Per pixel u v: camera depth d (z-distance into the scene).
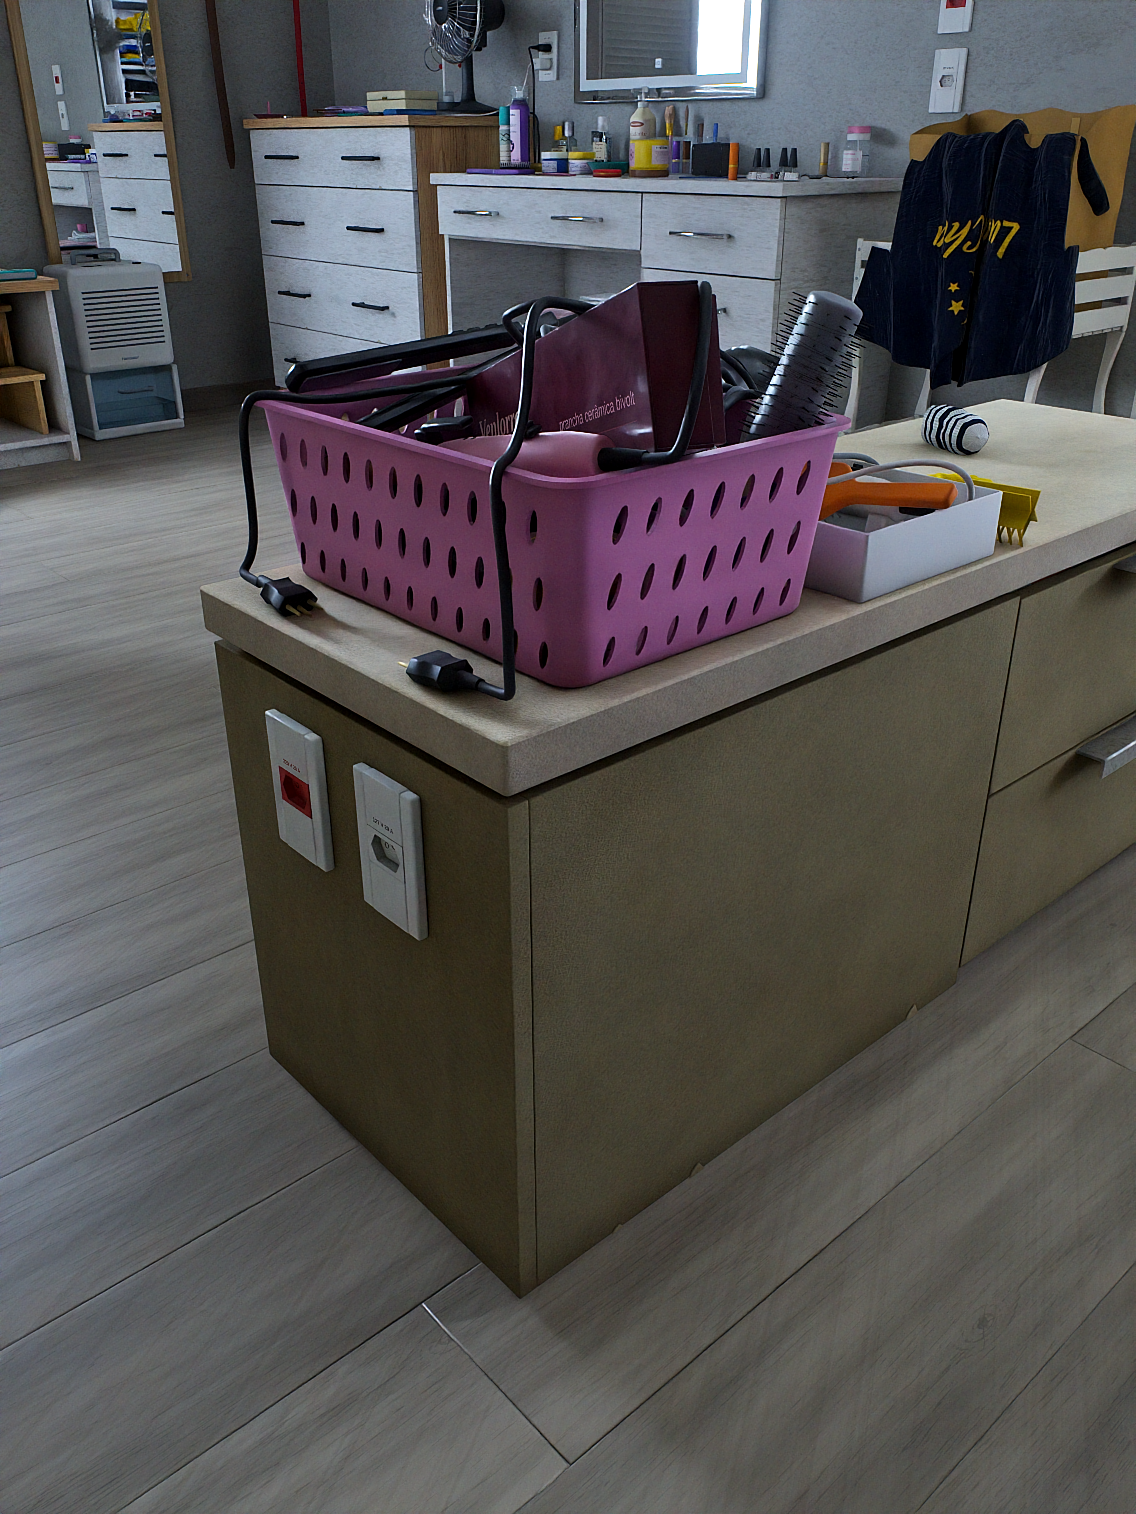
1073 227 2.309
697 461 0.810
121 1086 1.222
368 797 0.916
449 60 3.501
